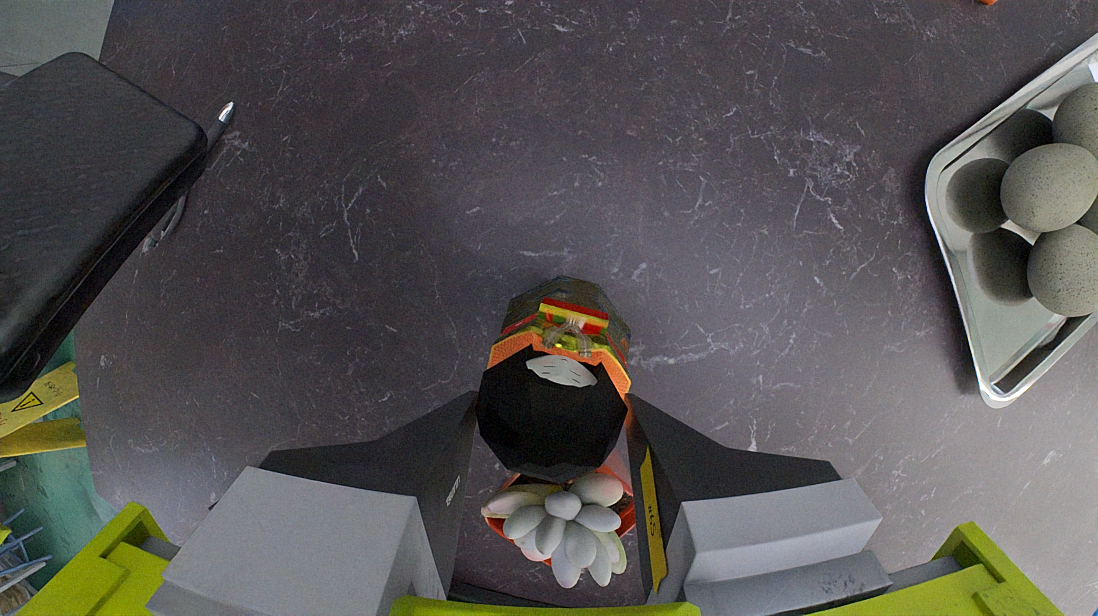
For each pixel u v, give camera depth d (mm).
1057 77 164
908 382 219
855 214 213
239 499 57
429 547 69
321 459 74
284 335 262
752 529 55
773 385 231
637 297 234
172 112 88
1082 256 147
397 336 252
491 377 113
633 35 217
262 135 249
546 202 234
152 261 274
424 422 99
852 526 52
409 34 230
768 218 221
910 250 210
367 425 262
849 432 228
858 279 217
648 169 226
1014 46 178
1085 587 210
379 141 240
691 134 221
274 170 250
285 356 264
